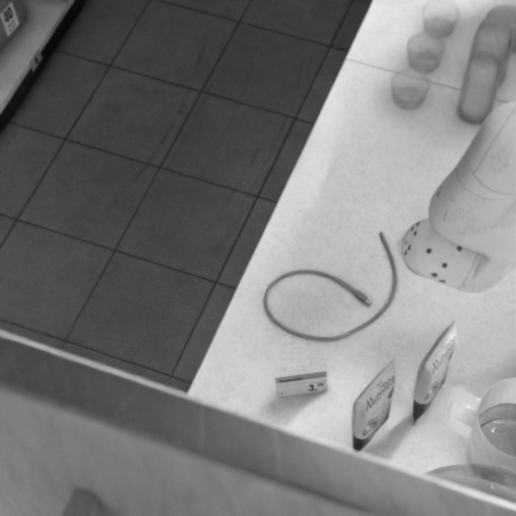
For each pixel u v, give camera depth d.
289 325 1.300
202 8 2.786
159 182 2.521
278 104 2.629
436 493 0.246
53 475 0.297
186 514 0.284
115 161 2.552
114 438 0.257
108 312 2.354
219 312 2.351
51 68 2.694
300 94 2.644
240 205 2.487
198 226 2.460
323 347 1.285
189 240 2.442
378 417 1.143
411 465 1.212
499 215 0.932
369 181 1.402
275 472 0.247
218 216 2.473
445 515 0.242
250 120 2.607
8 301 2.370
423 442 1.225
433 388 1.161
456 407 1.246
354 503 0.243
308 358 1.278
